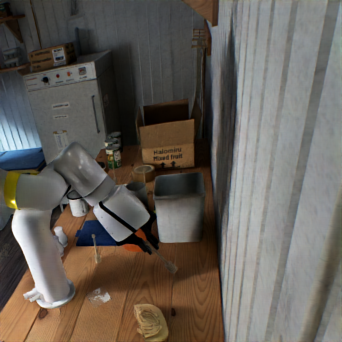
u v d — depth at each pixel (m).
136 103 2.926
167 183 1.095
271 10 0.305
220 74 0.951
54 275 0.891
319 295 0.164
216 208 1.108
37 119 2.597
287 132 0.247
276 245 0.279
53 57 2.378
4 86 3.200
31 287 1.033
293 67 0.232
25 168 2.941
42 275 0.881
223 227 0.827
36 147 3.492
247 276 0.436
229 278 0.671
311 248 0.195
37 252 0.835
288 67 0.259
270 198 0.302
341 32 0.155
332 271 0.154
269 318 0.310
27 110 3.278
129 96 2.908
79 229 1.264
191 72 2.659
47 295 0.926
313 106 0.200
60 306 0.931
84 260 1.092
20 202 0.651
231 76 0.648
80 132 2.556
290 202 0.239
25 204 0.653
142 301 0.886
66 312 0.911
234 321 0.583
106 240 1.138
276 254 0.279
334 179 0.162
